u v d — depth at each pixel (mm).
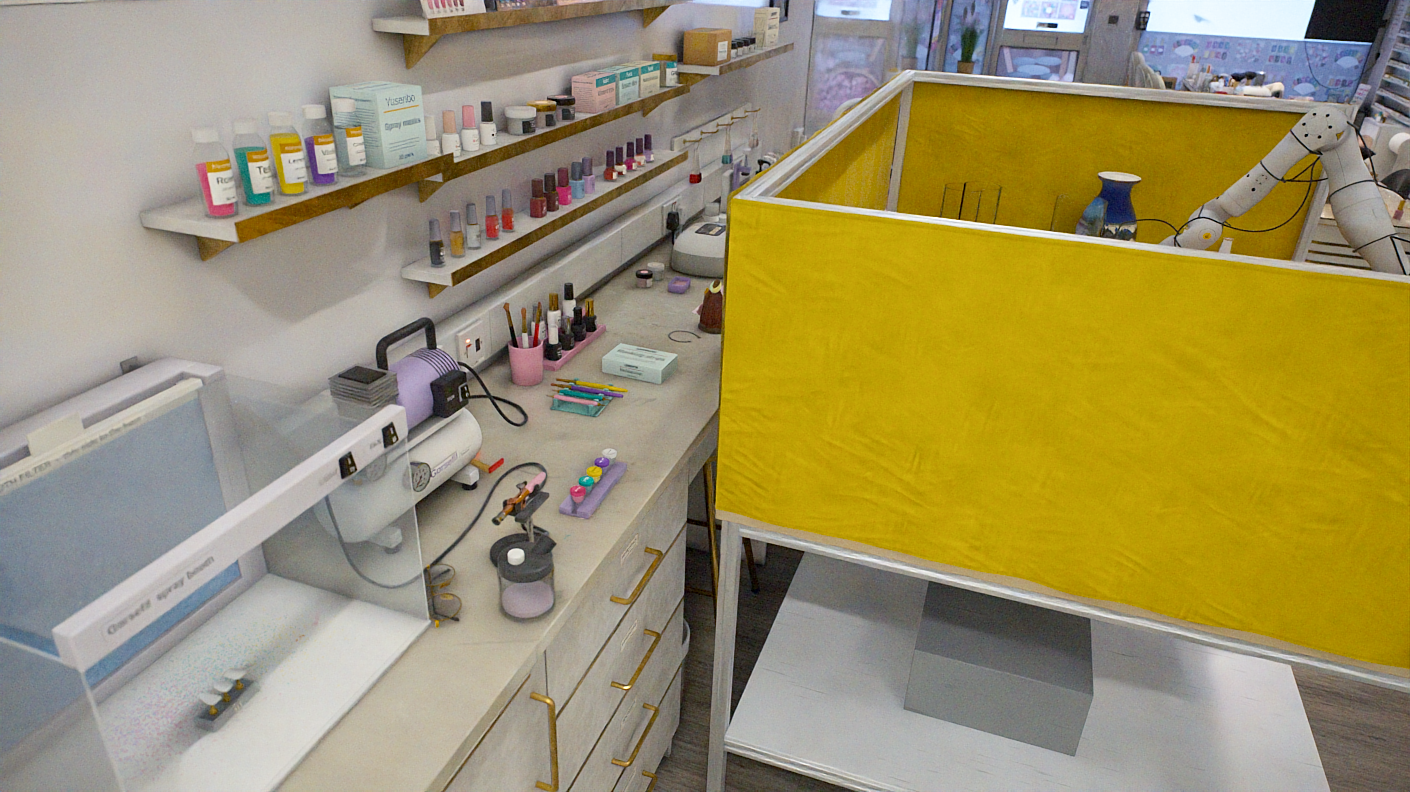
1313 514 1337
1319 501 1326
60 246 1051
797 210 1406
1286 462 1317
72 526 1024
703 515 2882
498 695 1143
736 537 1732
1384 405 1242
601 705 1600
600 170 2354
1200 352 1295
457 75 1704
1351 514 1315
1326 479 1310
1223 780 1905
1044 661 1951
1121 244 1284
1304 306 1223
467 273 1663
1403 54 7649
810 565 2513
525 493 1366
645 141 2470
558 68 2053
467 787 1167
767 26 3170
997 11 9211
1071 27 9036
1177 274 1260
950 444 1481
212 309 1271
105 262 1107
